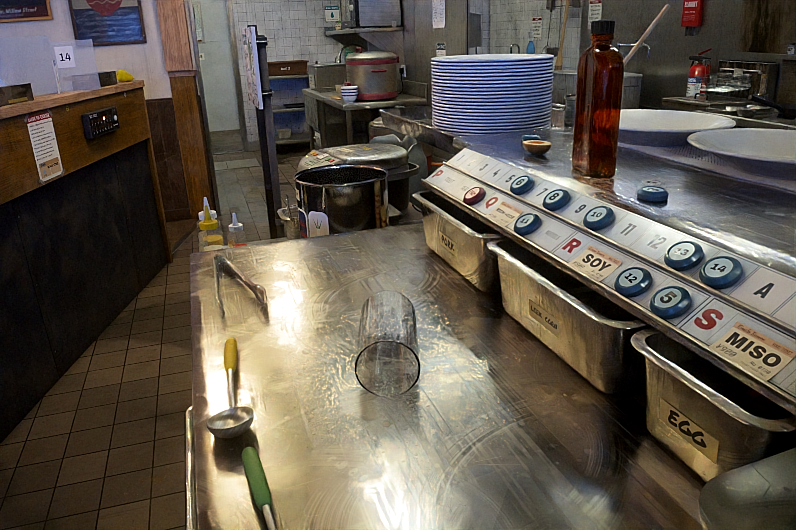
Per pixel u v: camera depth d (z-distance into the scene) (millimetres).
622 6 5316
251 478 512
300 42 7088
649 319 568
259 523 488
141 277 3306
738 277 534
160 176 4433
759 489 263
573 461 545
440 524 481
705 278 548
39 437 2068
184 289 3297
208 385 689
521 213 838
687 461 519
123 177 3119
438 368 708
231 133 7256
